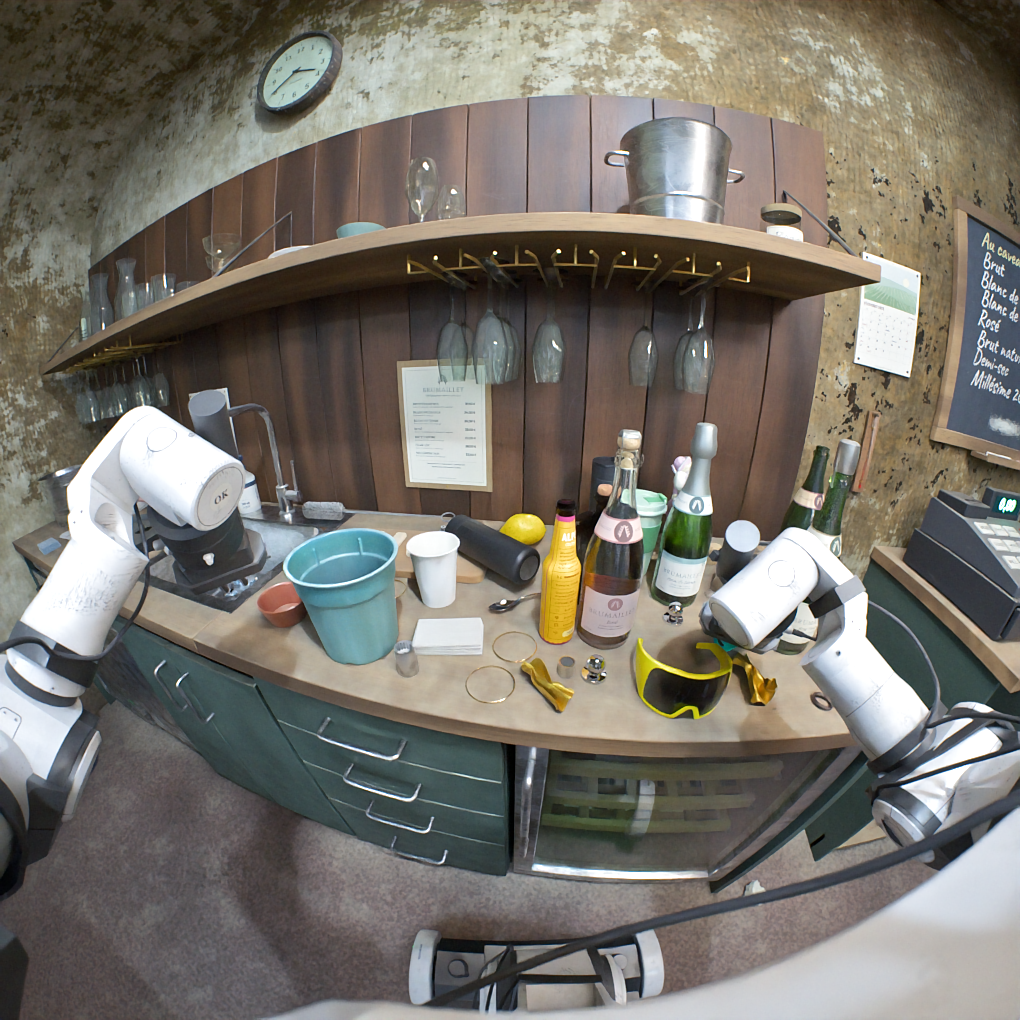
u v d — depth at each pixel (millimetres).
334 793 681
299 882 718
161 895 521
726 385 749
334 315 825
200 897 571
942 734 171
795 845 779
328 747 572
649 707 435
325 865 788
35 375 753
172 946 398
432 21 477
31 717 110
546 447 881
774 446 778
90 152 516
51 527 849
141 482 215
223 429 271
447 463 930
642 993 426
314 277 610
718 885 691
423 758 516
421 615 613
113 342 703
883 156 427
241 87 560
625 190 617
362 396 903
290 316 841
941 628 547
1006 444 592
